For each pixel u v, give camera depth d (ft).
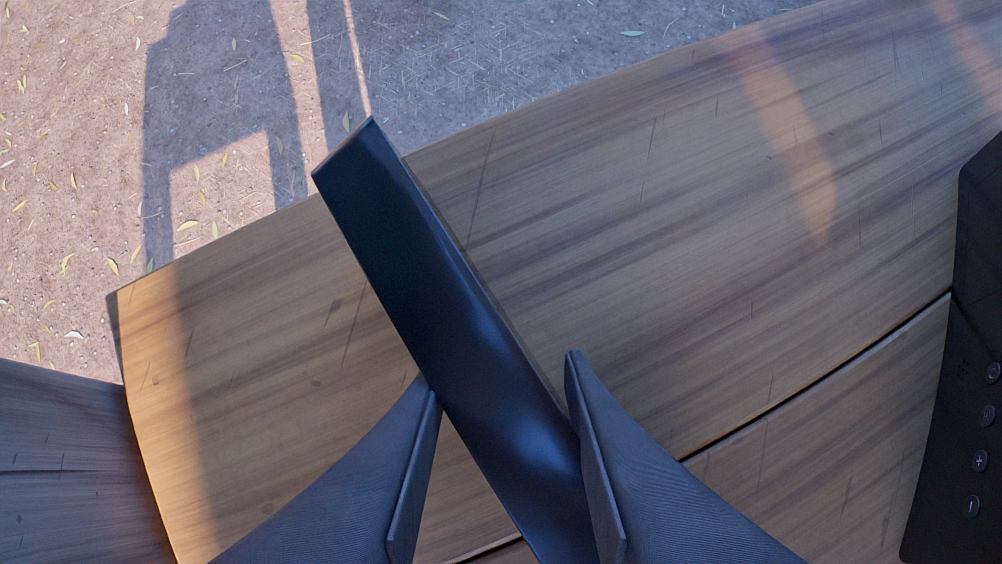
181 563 0.554
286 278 0.647
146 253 3.962
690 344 0.602
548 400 0.404
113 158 4.236
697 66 0.704
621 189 0.658
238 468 0.585
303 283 0.644
